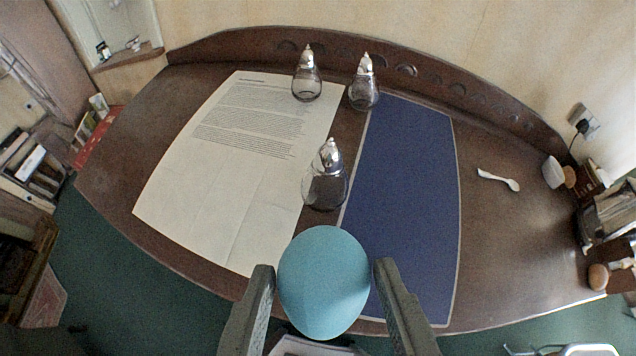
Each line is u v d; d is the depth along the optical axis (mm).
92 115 542
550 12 151
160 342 671
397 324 72
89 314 554
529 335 723
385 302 93
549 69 253
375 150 325
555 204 309
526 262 233
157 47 464
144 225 227
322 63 439
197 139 317
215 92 389
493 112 401
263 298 95
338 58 420
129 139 310
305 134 336
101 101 489
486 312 195
